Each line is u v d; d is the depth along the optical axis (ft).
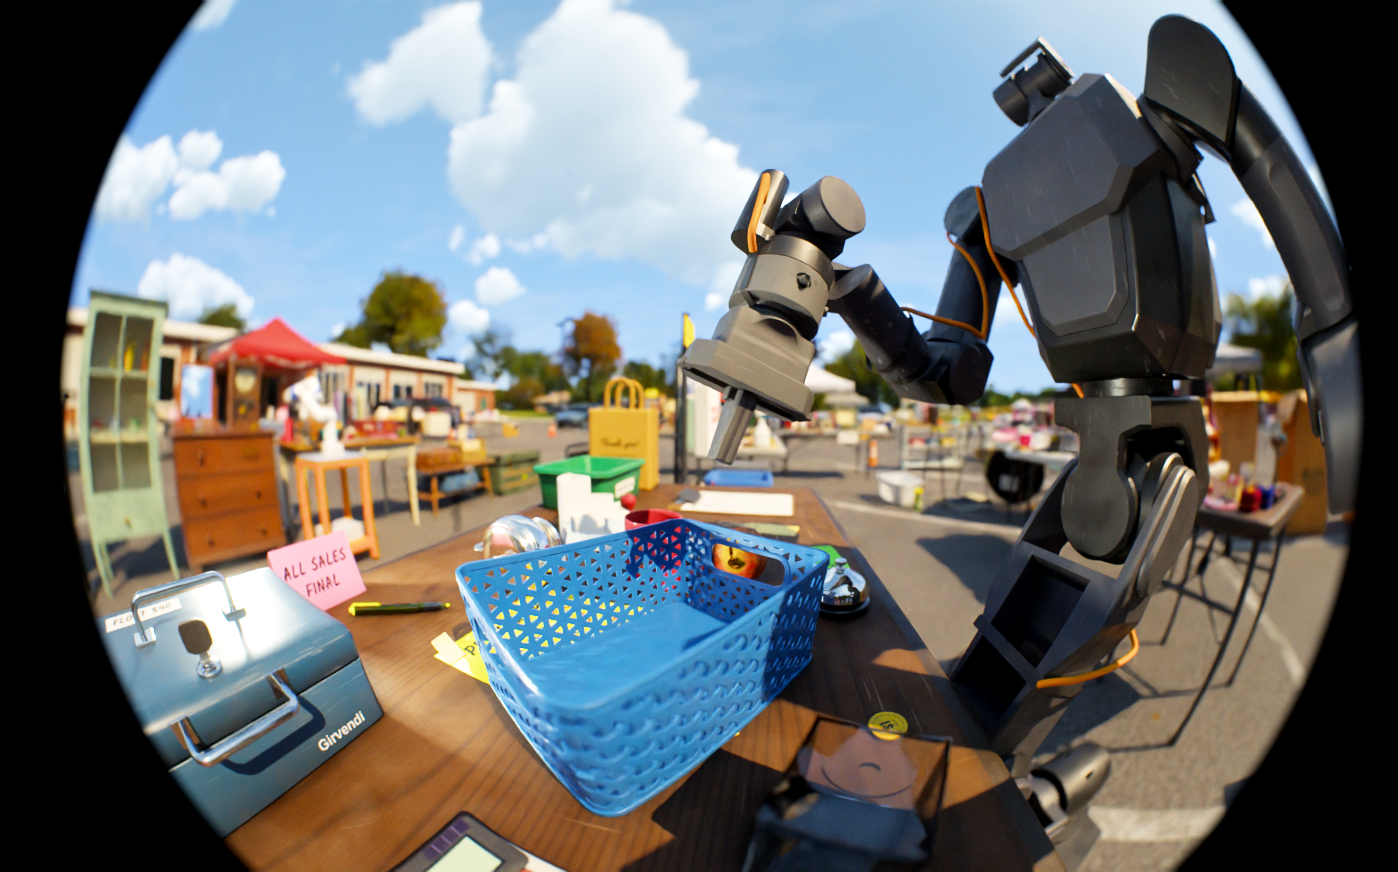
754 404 1.009
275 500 3.976
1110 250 0.573
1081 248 0.685
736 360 0.961
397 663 0.707
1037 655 0.735
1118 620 0.487
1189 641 1.404
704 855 0.342
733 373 0.956
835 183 0.997
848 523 10.311
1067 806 0.529
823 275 1.033
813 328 1.070
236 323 77.419
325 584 0.836
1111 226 0.548
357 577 1.017
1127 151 0.390
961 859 0.212
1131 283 0.539
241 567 2.779
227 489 2.752
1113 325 0.635
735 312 0.991
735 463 7.468
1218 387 53.221
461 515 9.571
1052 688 0.572
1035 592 0.880
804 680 0.905
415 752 0.424
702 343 0.969
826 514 2.807
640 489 3.750
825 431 17.178
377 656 0.696
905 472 19.042
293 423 4.640
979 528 8.580
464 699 0.671
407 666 0.714
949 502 11.390
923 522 9.786
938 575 6.177
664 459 25.619
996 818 0.270
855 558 1.866
